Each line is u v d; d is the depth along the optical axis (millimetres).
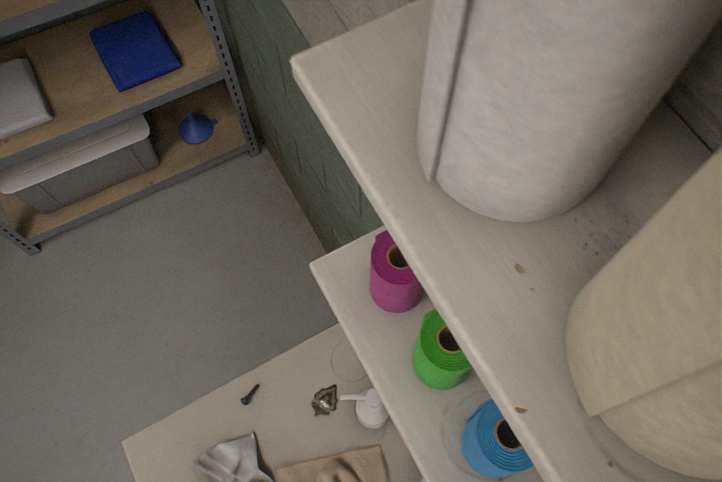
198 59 2005
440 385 671
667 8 225
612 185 391
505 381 342
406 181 393
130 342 2170
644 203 386
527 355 348
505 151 316
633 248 272
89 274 2271
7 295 2241
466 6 259
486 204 368
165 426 1182
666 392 263
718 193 204
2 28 1531
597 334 301
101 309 2218
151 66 1950
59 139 1901
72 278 2265
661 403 271
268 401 1199
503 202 360
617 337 279
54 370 2134
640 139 404
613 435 331
